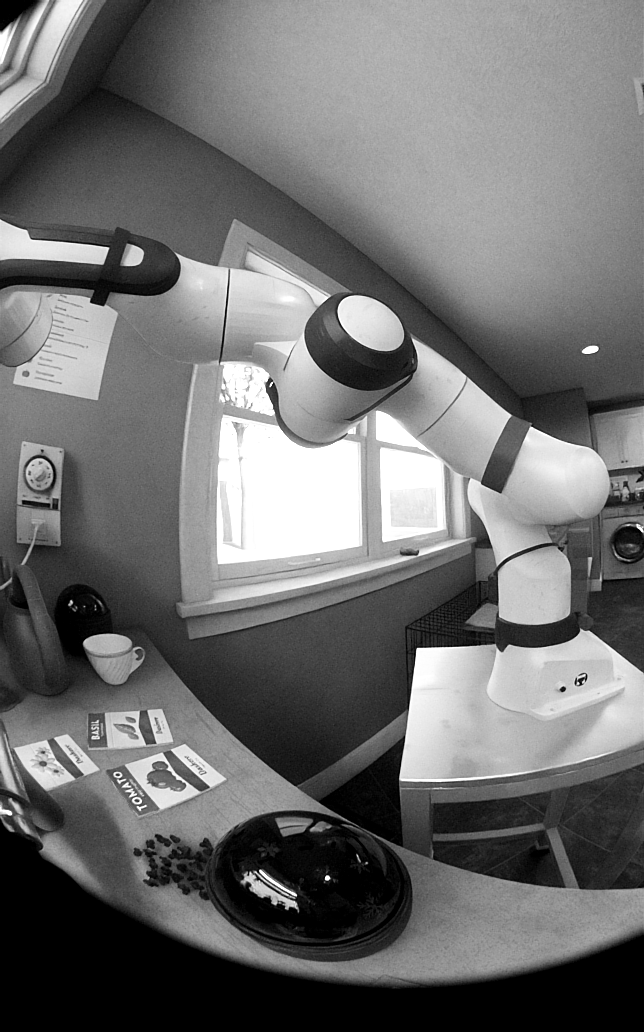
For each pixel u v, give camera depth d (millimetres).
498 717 330
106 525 518
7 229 99
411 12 409
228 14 315
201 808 124
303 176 1021
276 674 779
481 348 2636
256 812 142
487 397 414
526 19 389
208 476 752
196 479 720
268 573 949
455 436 390
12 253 108
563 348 2599
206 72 494
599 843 312
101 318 545
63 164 368
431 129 846
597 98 611
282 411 364
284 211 1087
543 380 3381
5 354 163
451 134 864
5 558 269
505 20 407
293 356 310
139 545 574
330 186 1089
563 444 388
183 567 640
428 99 725
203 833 94
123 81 384
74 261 153
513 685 359
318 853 62
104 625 360
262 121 744
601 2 246
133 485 591
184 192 722
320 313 270
